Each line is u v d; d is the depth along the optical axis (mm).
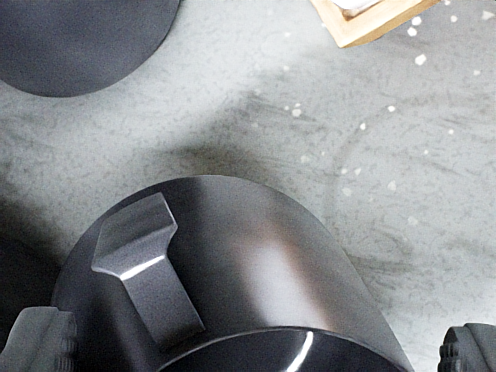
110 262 201
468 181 365
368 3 352
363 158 376
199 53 401
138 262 200
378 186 373
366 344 206
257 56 395
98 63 376
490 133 368
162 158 395
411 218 367
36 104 414
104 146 402
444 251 362
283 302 212
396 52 383
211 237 246
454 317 356
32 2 330
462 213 363
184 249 242
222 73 397
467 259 359
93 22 355
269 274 225
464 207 364
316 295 220
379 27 352
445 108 374
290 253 241
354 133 379
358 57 386
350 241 370
